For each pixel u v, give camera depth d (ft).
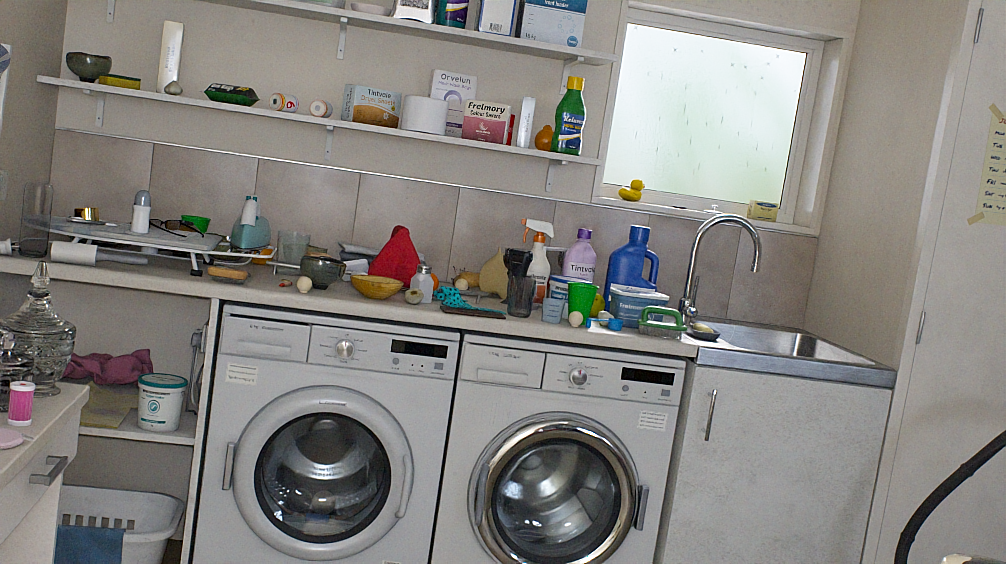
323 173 10.957
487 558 9.632
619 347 9.422
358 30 10.854
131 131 10.687
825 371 9.707
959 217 9.703
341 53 10.806
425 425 9.400
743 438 9.691
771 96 12.028
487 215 11.237
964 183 9.668
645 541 9.812
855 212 11.017
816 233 11.776
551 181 11.251
